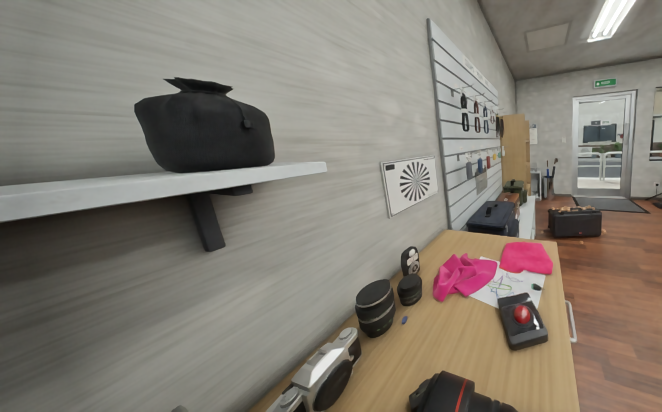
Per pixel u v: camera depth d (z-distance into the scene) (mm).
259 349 318
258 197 319
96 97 204
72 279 193
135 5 224
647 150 2956
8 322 170
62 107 190
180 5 252
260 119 244
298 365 363
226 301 286
